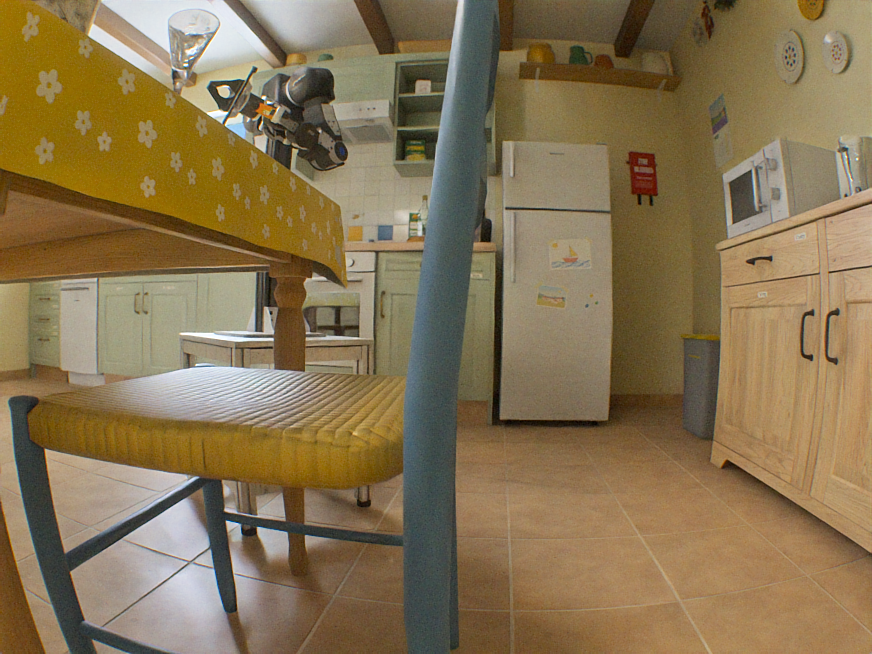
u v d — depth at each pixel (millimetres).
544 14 2641
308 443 327
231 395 514
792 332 1113
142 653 328
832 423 878
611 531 1121
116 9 2148
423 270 325
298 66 2833
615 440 2085
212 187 480
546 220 2368
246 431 332
